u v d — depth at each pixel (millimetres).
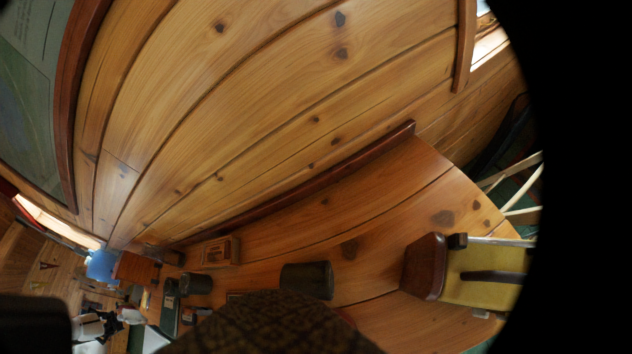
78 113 160
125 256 557
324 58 151
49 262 1210
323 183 329
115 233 594
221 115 217
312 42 136
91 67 117
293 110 216
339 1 88
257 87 187
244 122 229
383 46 118
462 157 303
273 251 343
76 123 172
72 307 1146
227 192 361
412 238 150
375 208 231
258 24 122
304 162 302
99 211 421
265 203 395
